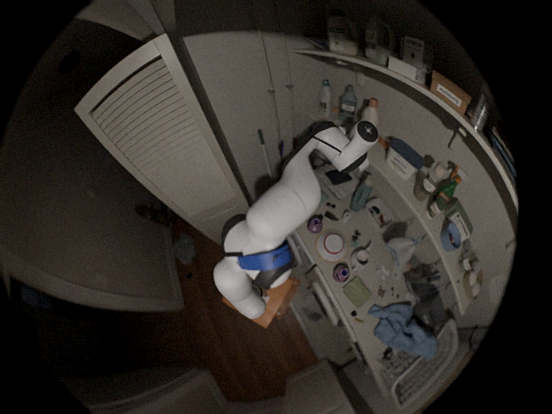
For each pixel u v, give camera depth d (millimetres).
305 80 756
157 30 183
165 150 634
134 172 639
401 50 171
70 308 1772
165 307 1351
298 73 705
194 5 228
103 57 623
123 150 528
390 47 199
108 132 422
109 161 1380
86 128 954
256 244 333
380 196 886
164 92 432
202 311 1606
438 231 332
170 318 1596
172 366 1189
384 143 590
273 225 290
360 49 401
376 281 689
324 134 388
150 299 1209
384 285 659
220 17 328
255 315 495
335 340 1134
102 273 819
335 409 275
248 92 729
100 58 586
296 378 901
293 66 659
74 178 770
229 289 353
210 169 841
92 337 1211
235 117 830
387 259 728
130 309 941
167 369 1065
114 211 1283
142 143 553
